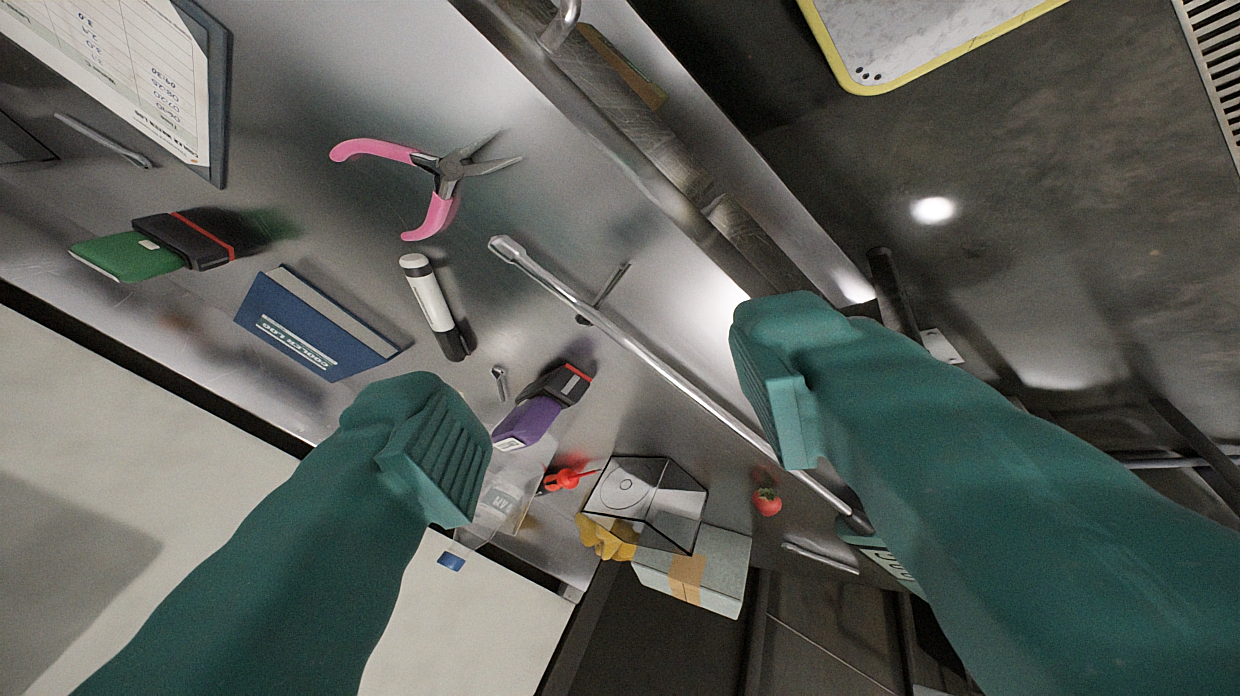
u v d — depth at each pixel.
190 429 0.479
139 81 0.237
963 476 0.052
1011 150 0.738
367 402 0.109
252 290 0.378
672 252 0.194
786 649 0.984
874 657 1.196
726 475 0.352
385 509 0.090
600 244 0.207
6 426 0.398
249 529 0.080
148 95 0.244
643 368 0.276
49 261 0.446
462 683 0.529
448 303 0.305
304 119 0.217
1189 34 0.573
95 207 0.417
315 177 0.250
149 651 0.057
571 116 0.166
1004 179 0.773
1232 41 0.572
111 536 0.407
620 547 0.577
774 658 0.946
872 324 0.099
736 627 0.917
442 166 0.196
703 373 0.256
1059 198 0.765
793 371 0.083
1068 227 0.794
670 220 0.183
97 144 0.318
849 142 0.820
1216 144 0.642
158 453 0.454
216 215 0.334
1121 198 0.732
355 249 0.296
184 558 0.430
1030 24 0.619
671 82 0.681
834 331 0.093
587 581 0.666
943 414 0.064
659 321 0.235
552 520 0.677
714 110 0.689
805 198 0.933
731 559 0.424
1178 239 0.747
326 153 0.230
